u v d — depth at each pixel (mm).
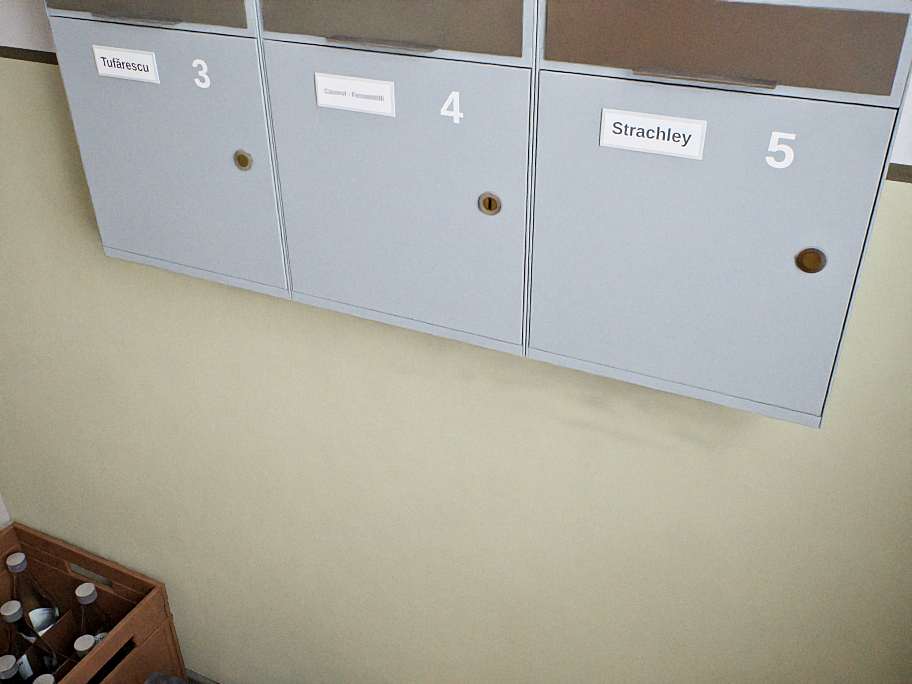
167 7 825
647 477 982
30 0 1051
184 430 1326
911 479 843
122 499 1500
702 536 988
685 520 987
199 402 1277
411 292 861
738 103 642
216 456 1322
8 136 1185
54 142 1150
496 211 773
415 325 881
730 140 657
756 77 626
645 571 1050
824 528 912
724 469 932
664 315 751
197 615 1576
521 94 713
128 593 1572
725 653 1056
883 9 575
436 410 1076
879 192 629
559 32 673
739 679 1067
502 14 686
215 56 830
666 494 982
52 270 1282
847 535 904
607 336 786
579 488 1034
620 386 940
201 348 1217
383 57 752
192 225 951
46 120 1137
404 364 1063
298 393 1173
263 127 845
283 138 841
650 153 689
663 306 747
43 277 1300
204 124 876
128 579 1547
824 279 676
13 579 1672
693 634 1065
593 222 739
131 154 941
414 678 1370
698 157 672
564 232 755
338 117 802
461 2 696
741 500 941
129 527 1534
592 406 969
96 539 1607
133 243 1008
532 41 690
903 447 831
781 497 917
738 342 733
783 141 641
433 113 757
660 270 733
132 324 1260
